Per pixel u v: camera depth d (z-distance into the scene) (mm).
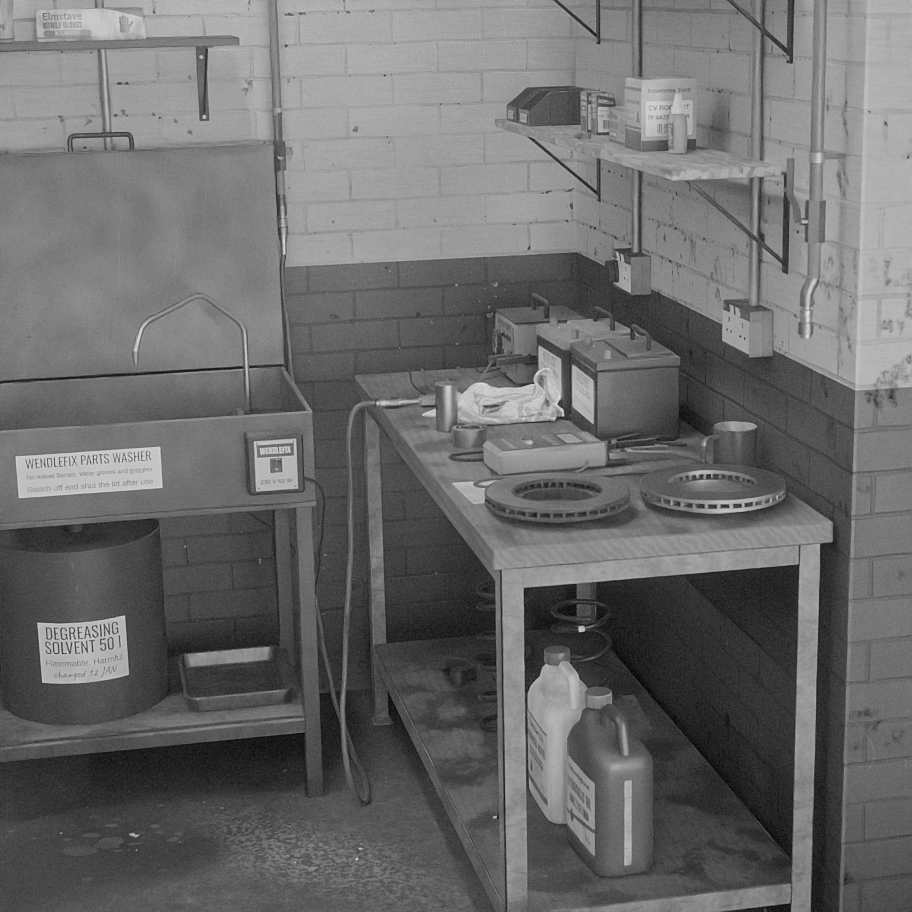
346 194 4672
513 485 3394
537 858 3561
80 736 4202
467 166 4718
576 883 3460
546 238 4802
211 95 4550
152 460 4058
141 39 4278
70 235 4436
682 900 3405
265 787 4391
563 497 3422
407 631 4975
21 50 4209
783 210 3413
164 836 4150
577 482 3420
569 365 4030
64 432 4006
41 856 4067
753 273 3548
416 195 4709
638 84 3604
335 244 4696
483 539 3223
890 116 3064
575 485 3441
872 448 3196
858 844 3372
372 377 4544
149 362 4528
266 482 4067
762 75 3466
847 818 3355
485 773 3947
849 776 3336
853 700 3301
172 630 4844
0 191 4386
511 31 4661
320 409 4787
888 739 3334
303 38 4563
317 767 4313
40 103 4474
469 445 3833
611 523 3288
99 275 4466
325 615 4918
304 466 4130
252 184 4500
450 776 3936
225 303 4538
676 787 3859
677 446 3815
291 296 4704
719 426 3590
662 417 3851
